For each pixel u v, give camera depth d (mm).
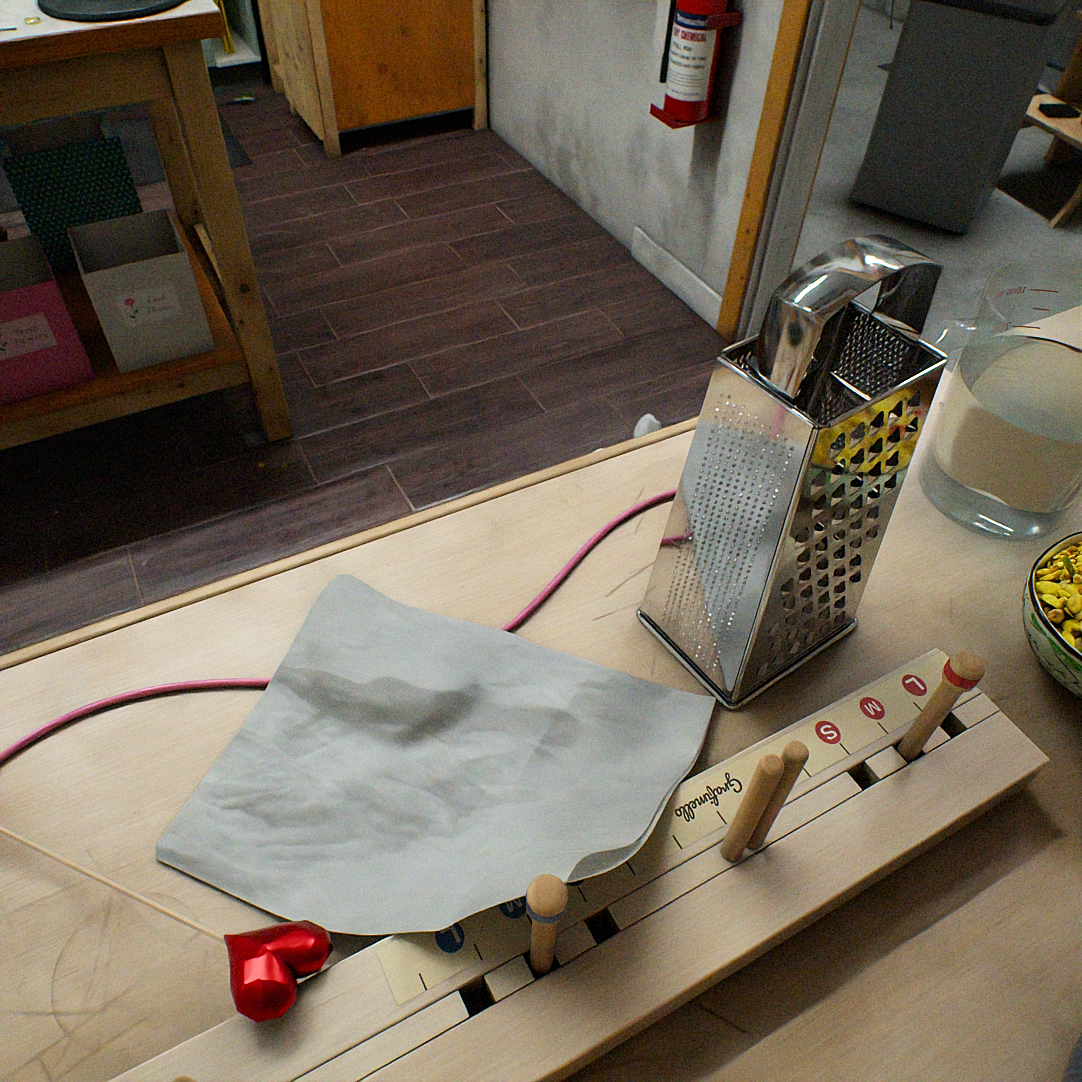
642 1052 364
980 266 2544
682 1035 369
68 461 1907
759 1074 360
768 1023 373
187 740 459
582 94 2506
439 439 1978
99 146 1828
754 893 381
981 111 2411
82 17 1261
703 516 429
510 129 2988
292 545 1753
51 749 453
